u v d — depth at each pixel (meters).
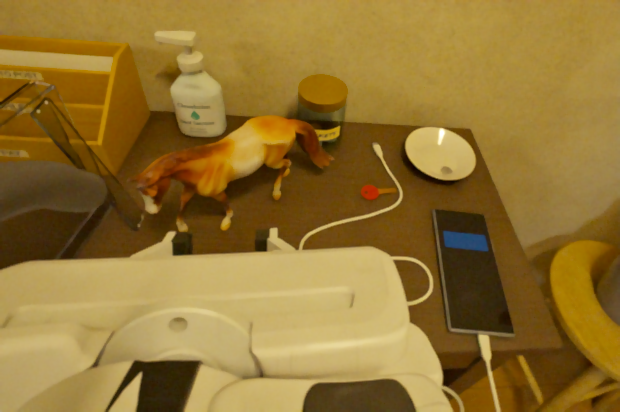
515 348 0.364
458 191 0.517
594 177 0.764
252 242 0.421
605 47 0.547
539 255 0.990
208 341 0.133
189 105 0.494
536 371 1.041
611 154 0.716
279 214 0.454
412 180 0.523
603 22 0.518
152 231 0.415
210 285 0.165
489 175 0.548
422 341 0.154
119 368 0.089
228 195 0.466
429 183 0.522
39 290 0.154
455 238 0.446
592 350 0.681
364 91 0.583
